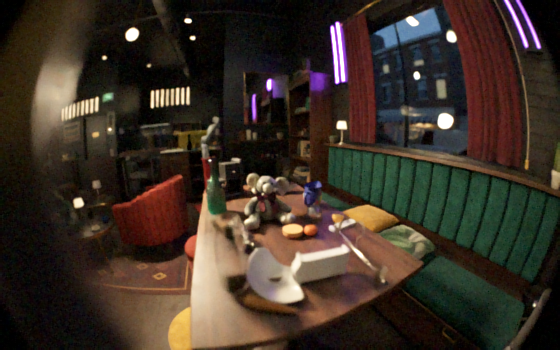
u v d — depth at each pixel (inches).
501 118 16.64
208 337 10.54
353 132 69.95
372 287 15.38
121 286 40.04
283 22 116.30
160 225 55.32
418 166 42.54
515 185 14.03
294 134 113.74
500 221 17.50
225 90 116.36
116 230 74.16
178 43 116.52
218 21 113.67
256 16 109.59
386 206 55.45
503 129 16.42
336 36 72.71
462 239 27.60
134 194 115.30
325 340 30.36
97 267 44.15
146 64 165.96
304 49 105.87
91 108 122.49
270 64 121.26
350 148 73.72
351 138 70.85
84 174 132.81
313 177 91.93
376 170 59.54
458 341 9.99
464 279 19.52
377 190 59.53
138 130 195.14
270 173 135.52
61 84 96.88
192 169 130.29
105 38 80.81
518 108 11.22
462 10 14.76
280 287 16.88
